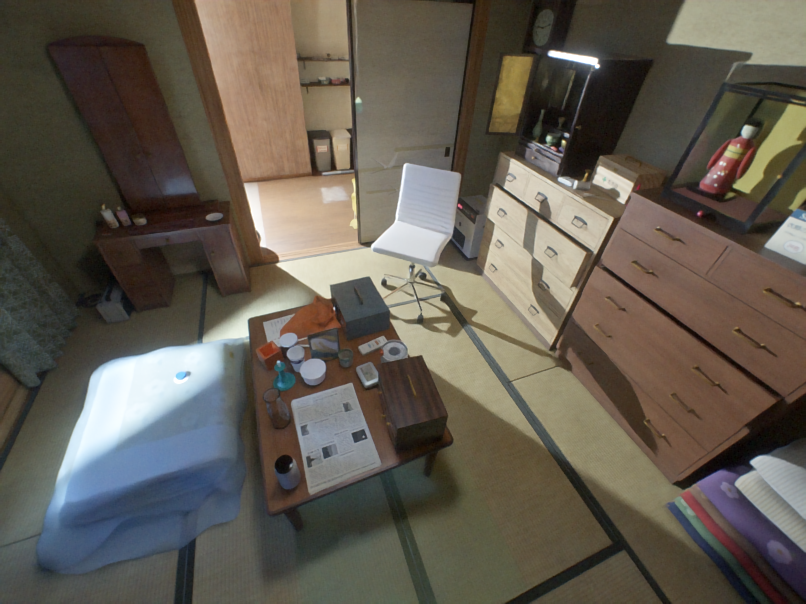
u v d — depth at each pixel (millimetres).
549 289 2262
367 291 1945
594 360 2029
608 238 1815
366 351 1770
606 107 1890
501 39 2571
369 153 2795
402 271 3027
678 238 1458
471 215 2974
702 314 1433
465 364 2269
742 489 1379
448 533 1537
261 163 4212
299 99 3931
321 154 4549
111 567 1395
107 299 2335
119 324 2411
